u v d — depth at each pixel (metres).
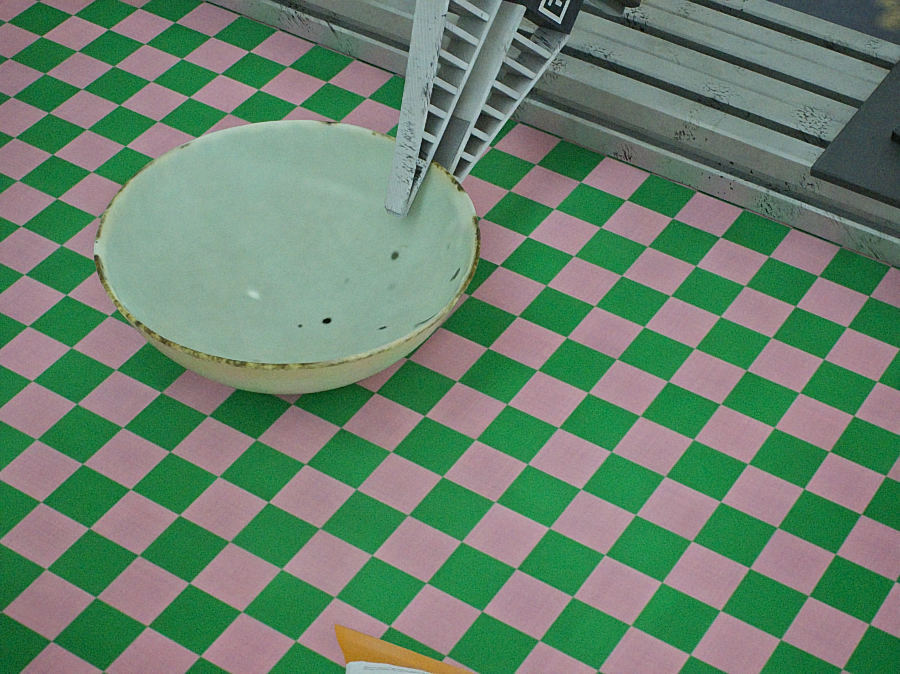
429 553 0.736
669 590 0.723
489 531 0.745
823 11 2.391
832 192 0.865
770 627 0.711
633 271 0.866
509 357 0.821
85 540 0.738
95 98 0.962
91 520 0.745
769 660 0.699
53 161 0.922
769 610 0.717
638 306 0.848
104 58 0.990
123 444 0.777
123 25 1.014
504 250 0.876
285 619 0.710
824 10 2.393
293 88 0.972
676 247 0.880
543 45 0.859
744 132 0.881
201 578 0.724
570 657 0.698
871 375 0.816
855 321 0.842
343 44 0.990
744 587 0.725
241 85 0.973
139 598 0.716
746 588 0.725
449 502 0.756
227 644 0.700
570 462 0.774
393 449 0.778
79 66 0.984
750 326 0.839
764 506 0.757
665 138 0.912
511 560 0.734
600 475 0.769
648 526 0.748
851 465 0.775
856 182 0.844
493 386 0.807
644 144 0.914
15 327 0.830
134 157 0.925
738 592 0.723
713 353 0.825
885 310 0.848
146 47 0.998
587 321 0.839
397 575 0.727
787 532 0.747
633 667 0.695
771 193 0.887
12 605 0.712
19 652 0.696
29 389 0.801
